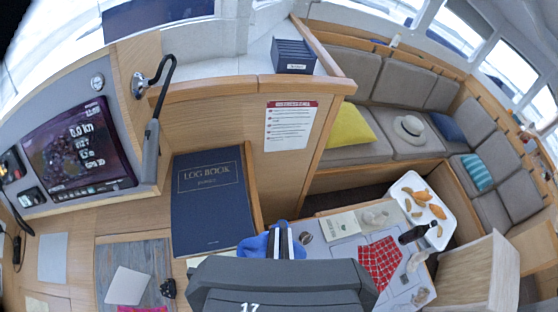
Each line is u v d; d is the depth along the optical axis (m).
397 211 1.100
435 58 1.479
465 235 1.474
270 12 0.592
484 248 0.997
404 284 0.881
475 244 1.107
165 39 0.320
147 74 0.275
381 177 1.502
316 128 0.628
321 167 1.131
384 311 0.781
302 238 0.827
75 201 0.230
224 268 0.093
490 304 0.692
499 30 1.156
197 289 0.080
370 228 0.995
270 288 0.089
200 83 0.351
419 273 0.929
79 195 0.224
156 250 0.343
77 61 0.094
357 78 1.263
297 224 0.902
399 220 1.072
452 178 1.560
